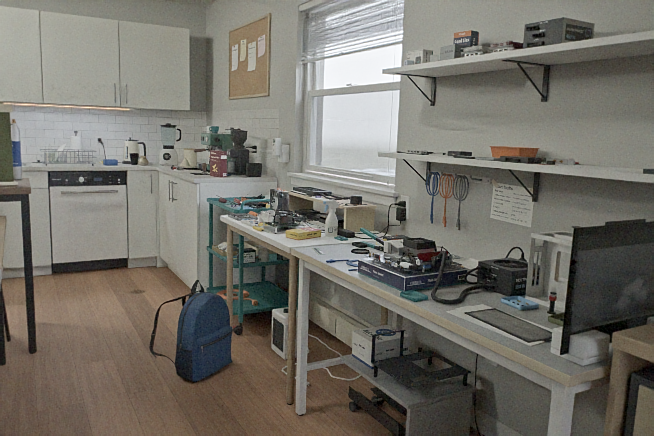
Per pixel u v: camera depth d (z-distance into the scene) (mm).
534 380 1321
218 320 2872
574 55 1754
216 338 2820
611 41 1530
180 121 5509
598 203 1860
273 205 3269
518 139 2144
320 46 3545
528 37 1819
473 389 2256
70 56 4659
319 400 2628
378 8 2965
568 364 1252
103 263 4865
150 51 4963
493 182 2265
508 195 2199
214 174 4048
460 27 2392
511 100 2165
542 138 2046
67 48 4639
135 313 3757
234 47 4788
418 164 2684
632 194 1755
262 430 2349
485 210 2312
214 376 2844
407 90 2733
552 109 2002
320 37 3539
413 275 1791
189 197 4026
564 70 1951
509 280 1762
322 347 3276
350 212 2797
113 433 2287
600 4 1821
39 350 3094
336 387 2768
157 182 4890
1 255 2003
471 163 2022
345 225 2795
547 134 2026
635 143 1740
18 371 2825
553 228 2021
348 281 1987
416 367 2290
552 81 1997
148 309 3848
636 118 1733
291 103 3882
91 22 4698
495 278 1813
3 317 2862
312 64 3797
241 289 3398
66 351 3093
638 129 1729
